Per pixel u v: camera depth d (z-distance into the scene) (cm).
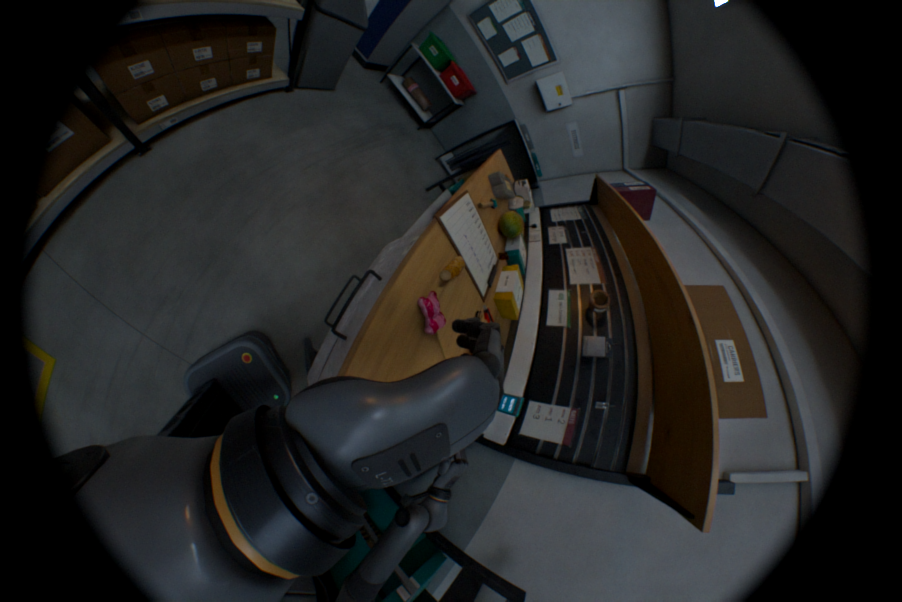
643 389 26.2
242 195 33.2
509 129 119.9
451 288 39.7
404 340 28.6
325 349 32.7
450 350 39.7
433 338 34.8
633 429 19.8
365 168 94.7
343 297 93.6
